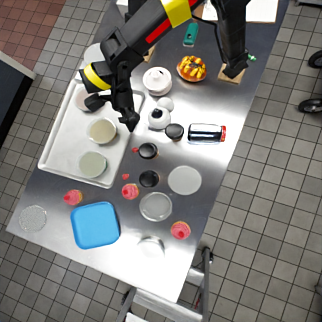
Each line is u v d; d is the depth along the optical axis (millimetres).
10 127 1808
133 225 662
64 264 1563
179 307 924
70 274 1545
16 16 1987
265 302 1334
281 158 1448
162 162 678
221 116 672
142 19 325
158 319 1412
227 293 1373
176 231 583
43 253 1600
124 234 662
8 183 1735
